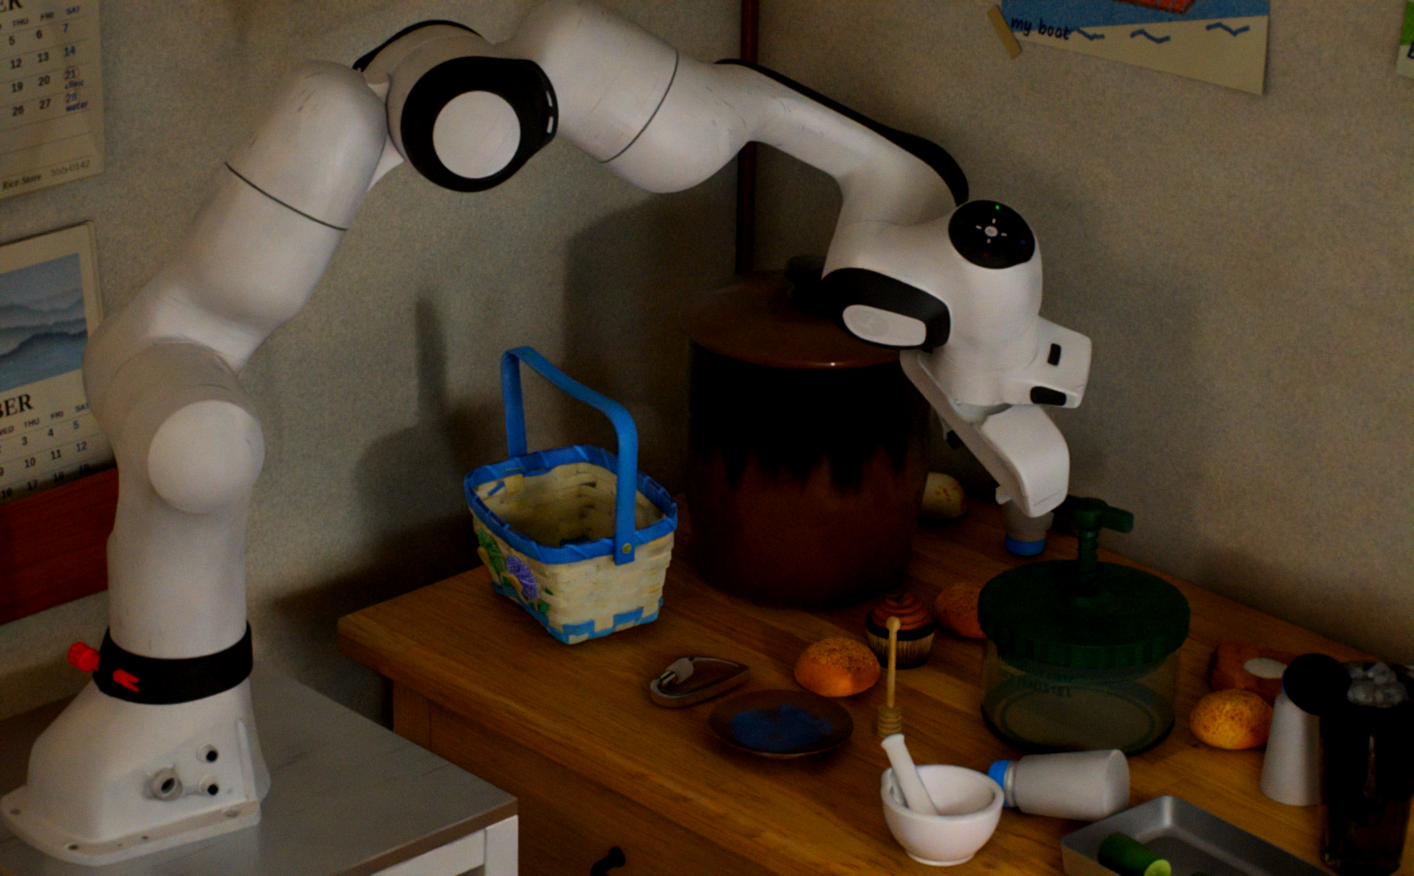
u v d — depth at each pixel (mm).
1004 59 3740
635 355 4000
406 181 3713
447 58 3076
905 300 3217
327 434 3734
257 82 3552
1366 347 3511
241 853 3177
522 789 3528
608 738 3407
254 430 3069
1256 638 3613
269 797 3266
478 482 3640
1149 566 3768
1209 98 3570
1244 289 3597
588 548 3512
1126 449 3752
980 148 3792
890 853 3224
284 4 3549
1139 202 3662
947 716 3456
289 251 3089
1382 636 3581
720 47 3960
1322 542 3605
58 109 3369
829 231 3971
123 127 3461
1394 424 3510
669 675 3490
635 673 3525
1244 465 3649
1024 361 3283
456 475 3869
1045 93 3713
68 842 3173
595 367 3964
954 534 3820
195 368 3089
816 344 3555
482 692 3492
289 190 3076
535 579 3541
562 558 3507
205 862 3162
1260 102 3529
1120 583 3446
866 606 3664
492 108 3041
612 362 3979
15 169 3355
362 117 3083
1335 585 3606
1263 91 3523
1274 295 3573
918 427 3629
